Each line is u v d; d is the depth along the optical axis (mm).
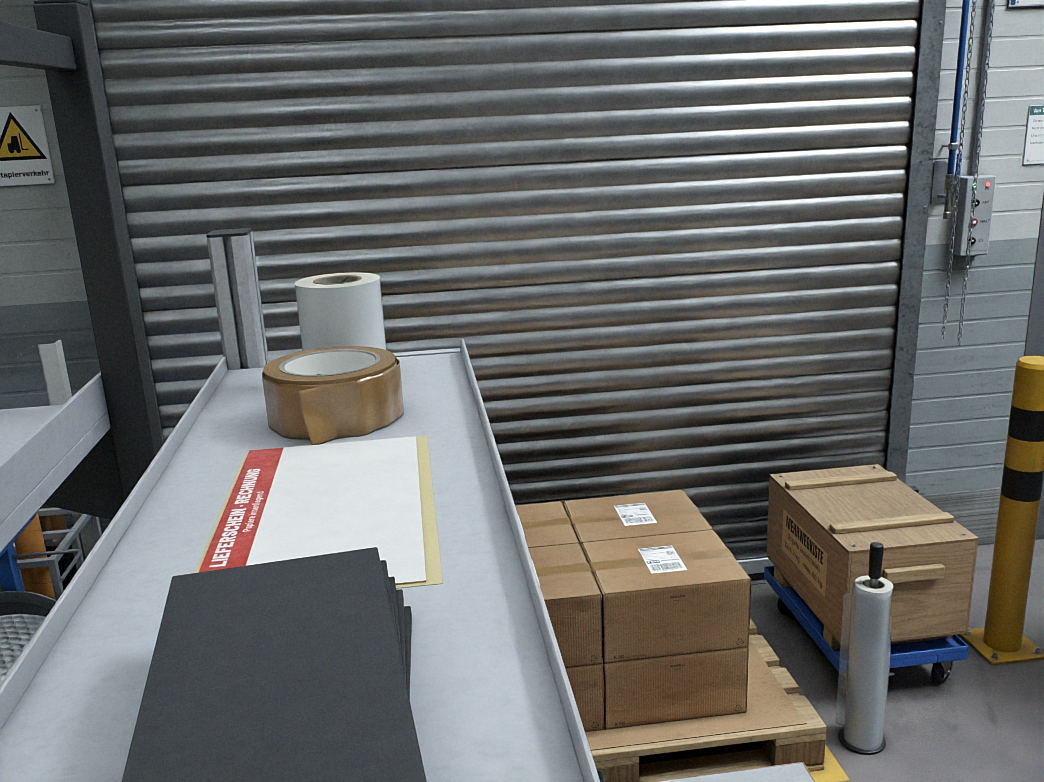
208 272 3025
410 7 2874
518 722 399
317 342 868
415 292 3136
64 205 3003
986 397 3635
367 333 874
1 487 727
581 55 2979
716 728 2572
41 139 2933
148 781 315
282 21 2839
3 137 2918
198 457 727
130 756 328
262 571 456
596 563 2620
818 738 2573
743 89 3074
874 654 2579
